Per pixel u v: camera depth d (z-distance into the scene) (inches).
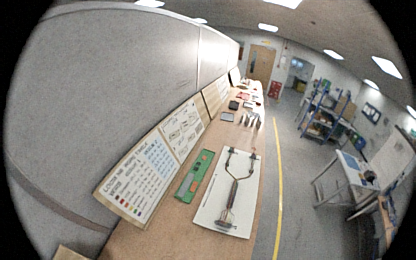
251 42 142.58
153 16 12.45
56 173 6.15
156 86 21.69
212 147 37.14
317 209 49.05
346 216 39.16
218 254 15.89
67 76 5.76
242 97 71.17
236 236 18.49
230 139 40.65
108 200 13.16
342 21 18.10
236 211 22.44
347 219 35.87
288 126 117.33
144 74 17.50
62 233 4.61
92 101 10.25
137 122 19.88
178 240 17.36
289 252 33.57
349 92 112.39
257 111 58.97
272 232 43.10
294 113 147.55
